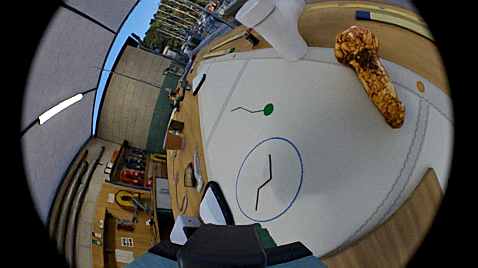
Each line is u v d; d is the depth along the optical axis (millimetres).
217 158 346
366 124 100
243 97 319
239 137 292
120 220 1016
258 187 213
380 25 56
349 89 123
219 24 5385
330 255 72
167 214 1446
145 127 2763
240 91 338
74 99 791
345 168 112
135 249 808
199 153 456
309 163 154
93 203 862
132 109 2397
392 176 56
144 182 2077
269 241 74
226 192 278
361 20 87
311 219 123
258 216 191
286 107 209
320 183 133
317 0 166
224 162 315
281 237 144
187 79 1261
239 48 425
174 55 10168
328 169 130
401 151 52
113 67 1675
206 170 381
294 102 198
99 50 1065
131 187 1764
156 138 3046
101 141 2035
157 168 2716
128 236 917
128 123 2461
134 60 1939
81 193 728
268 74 265
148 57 2093
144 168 2356
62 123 585
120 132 2406
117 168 1846
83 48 578
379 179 71
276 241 146
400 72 50
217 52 623
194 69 1095
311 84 176
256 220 191
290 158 180
